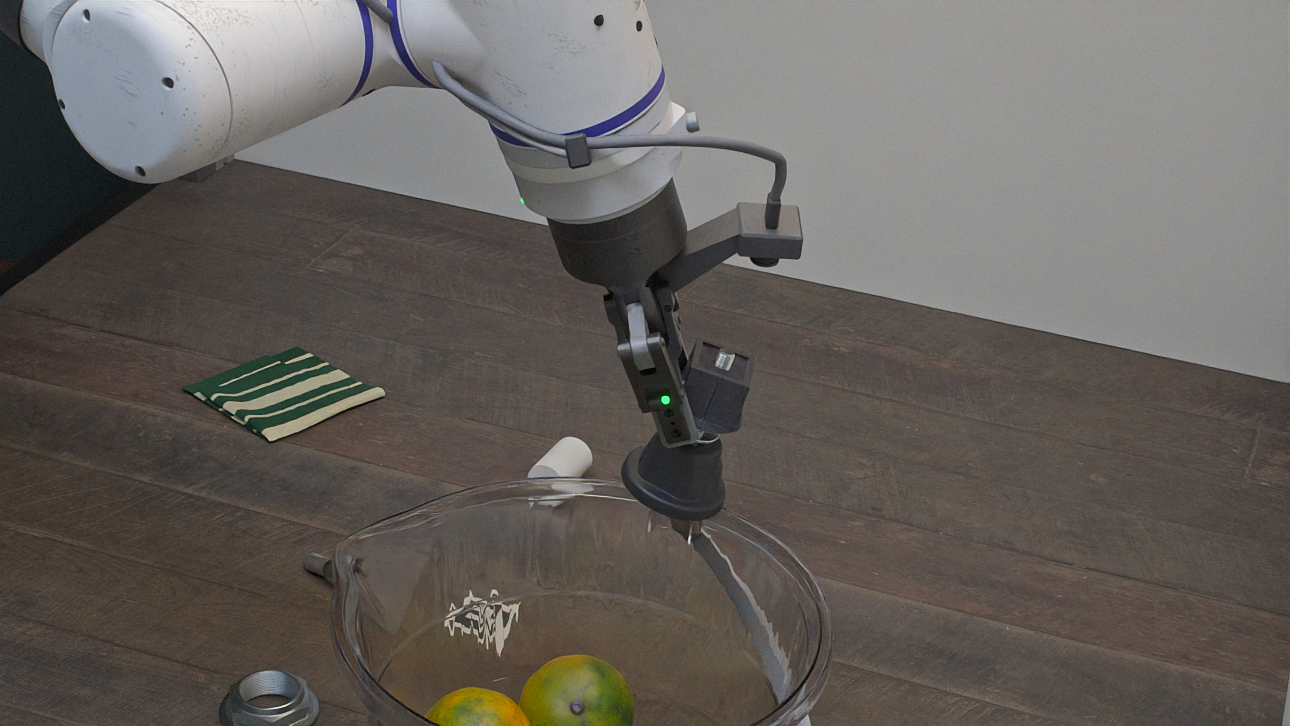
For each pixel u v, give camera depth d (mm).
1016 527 1970
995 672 1775
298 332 2204
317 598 1804
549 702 1482
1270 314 2218
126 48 1057
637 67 1152
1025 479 2044
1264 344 2235
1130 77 2159
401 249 2386
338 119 2494
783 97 2295
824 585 1868
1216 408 2189
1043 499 2015
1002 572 1904
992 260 2296
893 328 2297
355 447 2017
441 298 2290
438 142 2463
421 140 2469
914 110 2251
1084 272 2267
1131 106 2171
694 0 2280
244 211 2444
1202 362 2267
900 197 2300
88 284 2266
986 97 2219
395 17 1156
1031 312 2307
